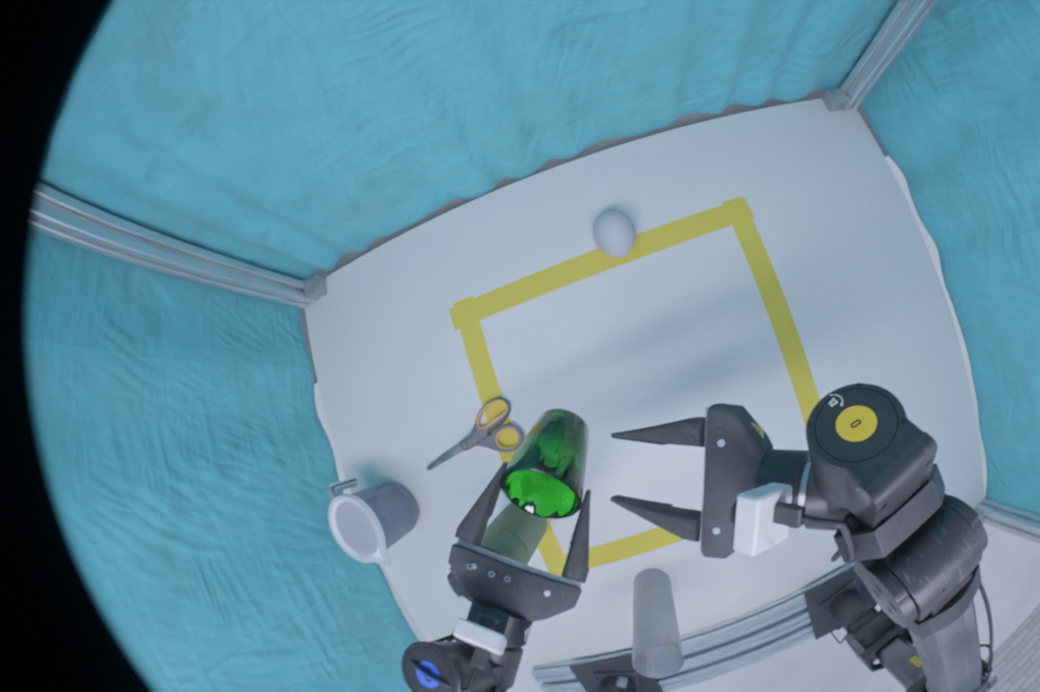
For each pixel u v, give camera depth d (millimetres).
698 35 455
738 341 618
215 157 245
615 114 593
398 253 642
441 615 551
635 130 649
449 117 441
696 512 299
